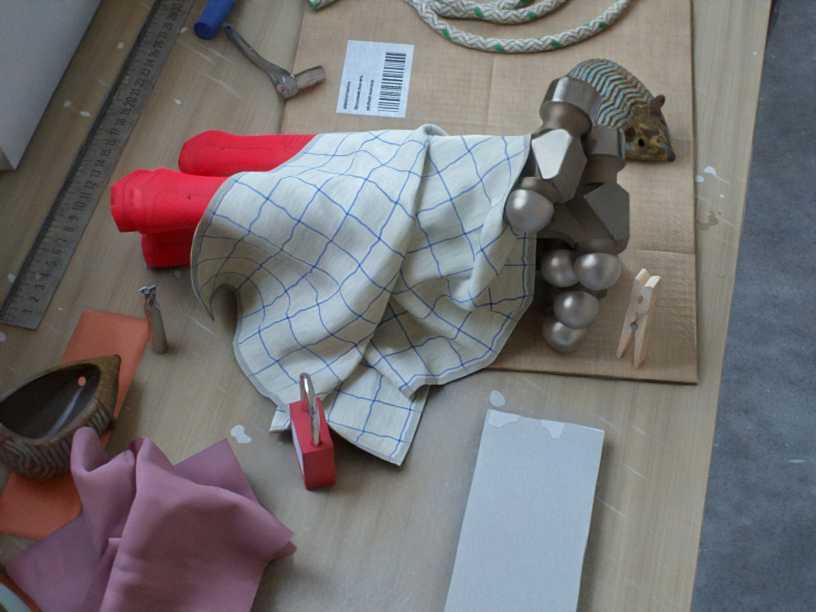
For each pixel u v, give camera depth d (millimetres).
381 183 926
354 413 967
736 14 1186
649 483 941
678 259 1038
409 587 899
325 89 1131
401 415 967
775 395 1933
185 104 1128
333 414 966
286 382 979
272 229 933
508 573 891
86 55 1157
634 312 945
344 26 1170
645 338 963
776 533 1818
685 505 932
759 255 2065
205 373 987
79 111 1123
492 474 930
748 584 1778
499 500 919
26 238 1053
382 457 939
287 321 974
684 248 1044
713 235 1056
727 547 1807
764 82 2256
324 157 979
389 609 891
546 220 892
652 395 979
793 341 1982
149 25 1175
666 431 963
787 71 2270
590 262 913
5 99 1070
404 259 942
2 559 909
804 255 2065
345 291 944
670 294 1021
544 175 893
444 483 940
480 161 927
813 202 2120
